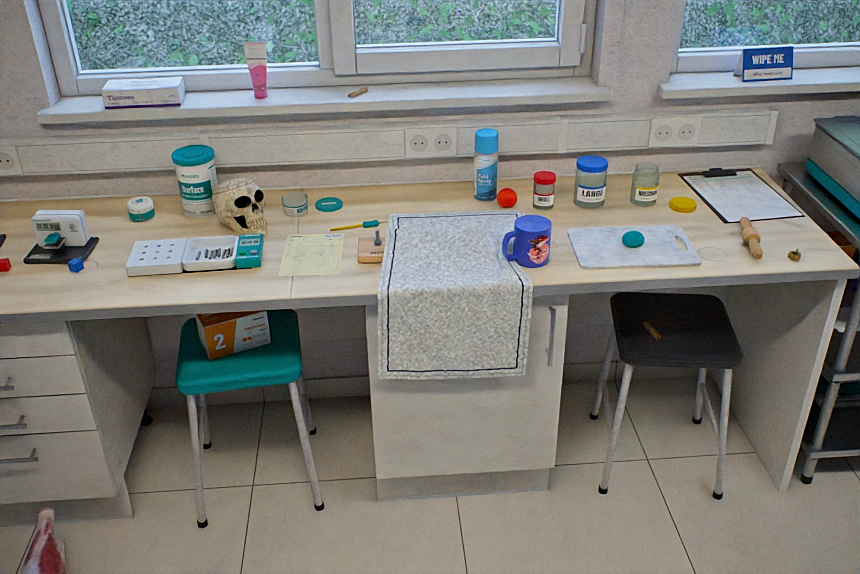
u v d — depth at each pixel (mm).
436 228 2114
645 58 2358
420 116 2395
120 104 2276
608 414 2523
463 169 2491
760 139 2469
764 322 2523
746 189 2418
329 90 2386
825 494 2480
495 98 2333
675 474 2557
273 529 2394
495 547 2330
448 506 2459
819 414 2568
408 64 2378
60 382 2090
